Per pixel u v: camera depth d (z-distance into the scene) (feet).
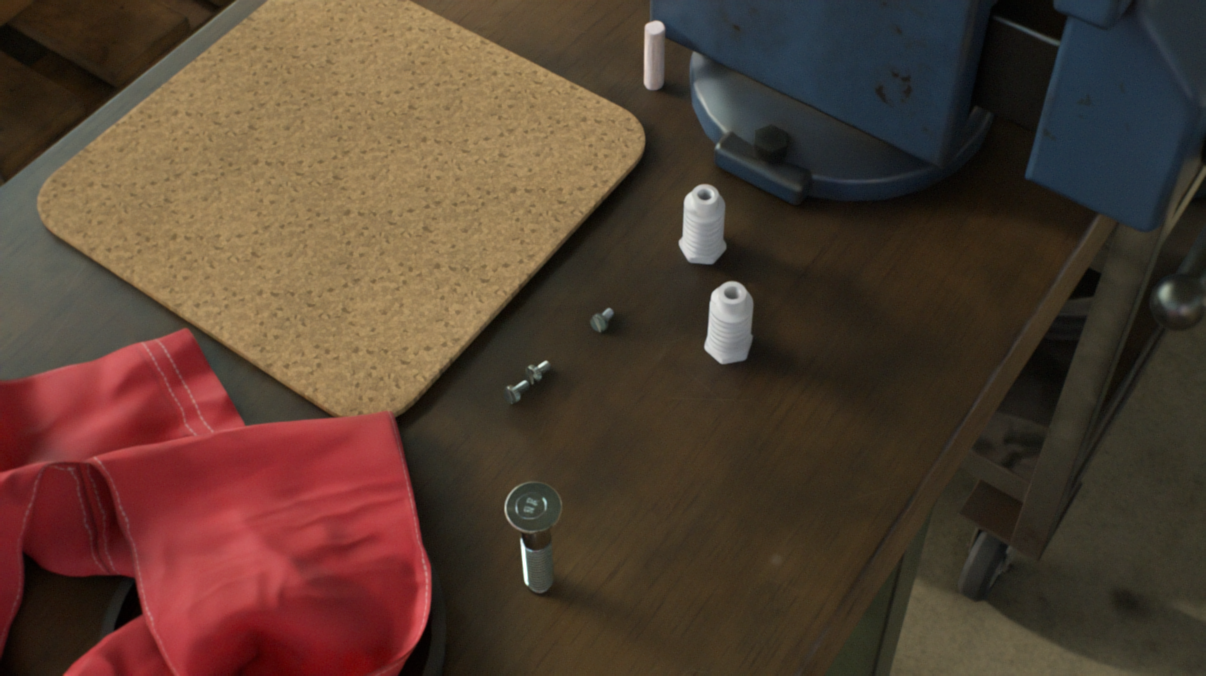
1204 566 5.170
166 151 2.465
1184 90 1.988
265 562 1.896
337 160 2.448
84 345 2.240
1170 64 1.977
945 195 2.402
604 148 2.457
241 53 2.608
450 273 2.299
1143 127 2.059
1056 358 4.882
